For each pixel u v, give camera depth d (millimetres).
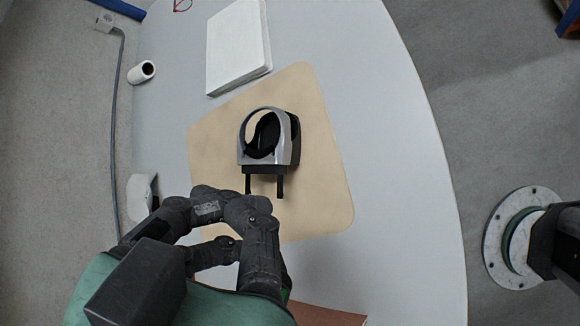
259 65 418
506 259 709
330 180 361
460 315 240
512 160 810
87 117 603
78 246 487
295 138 370
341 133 360
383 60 333
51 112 492
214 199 145
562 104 654
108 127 666
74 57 572
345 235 344
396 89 322
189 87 564
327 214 358
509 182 811
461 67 955
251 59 430
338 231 347
